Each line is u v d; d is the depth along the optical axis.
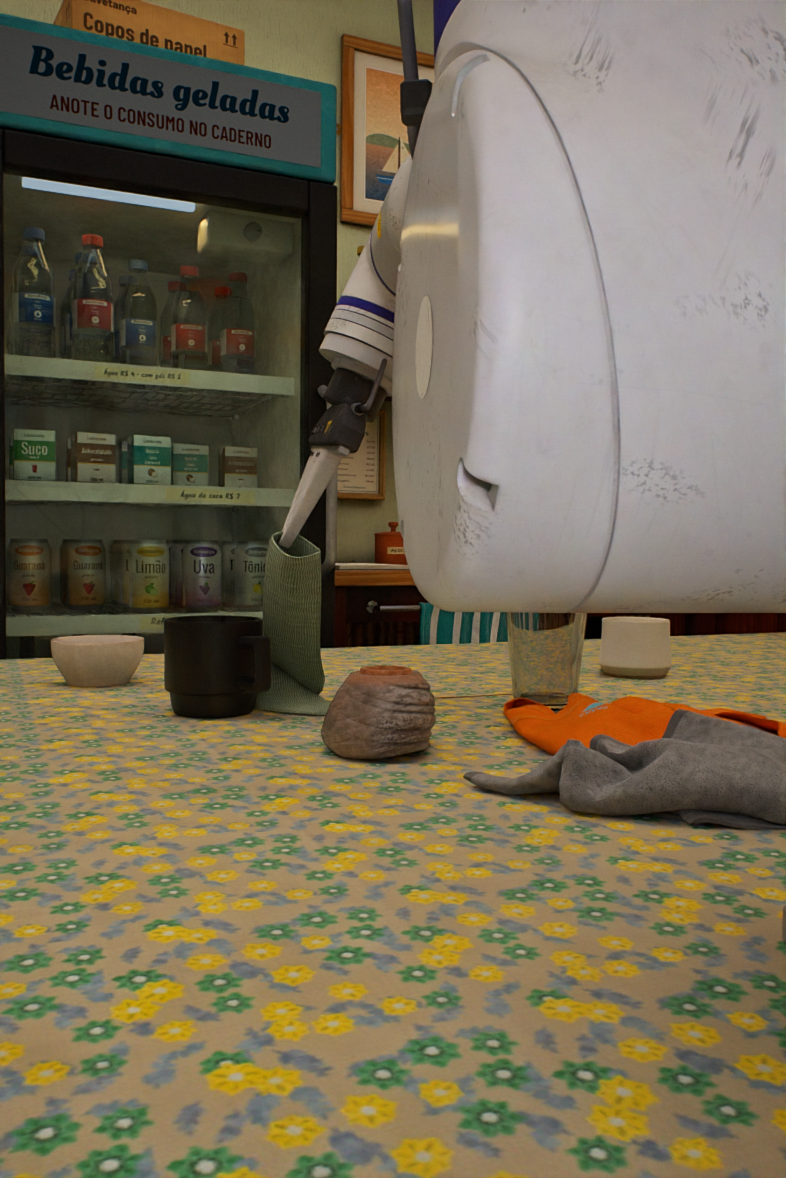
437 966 0.361
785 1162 0.248
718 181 0.221
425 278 0.287
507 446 0.222
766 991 0.343
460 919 0.407
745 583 0.263
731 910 0.420
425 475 0.286
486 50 0.251
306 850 0.497
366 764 0.693
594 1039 0.309
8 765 0.679
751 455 0.230
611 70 0.235
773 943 0.385
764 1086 0.283
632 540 0.243
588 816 0.564
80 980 0.347
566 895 0.436
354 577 1.799
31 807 0.573
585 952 0.375
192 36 1.672
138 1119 0.264
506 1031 0.313
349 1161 0.246
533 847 0.505
